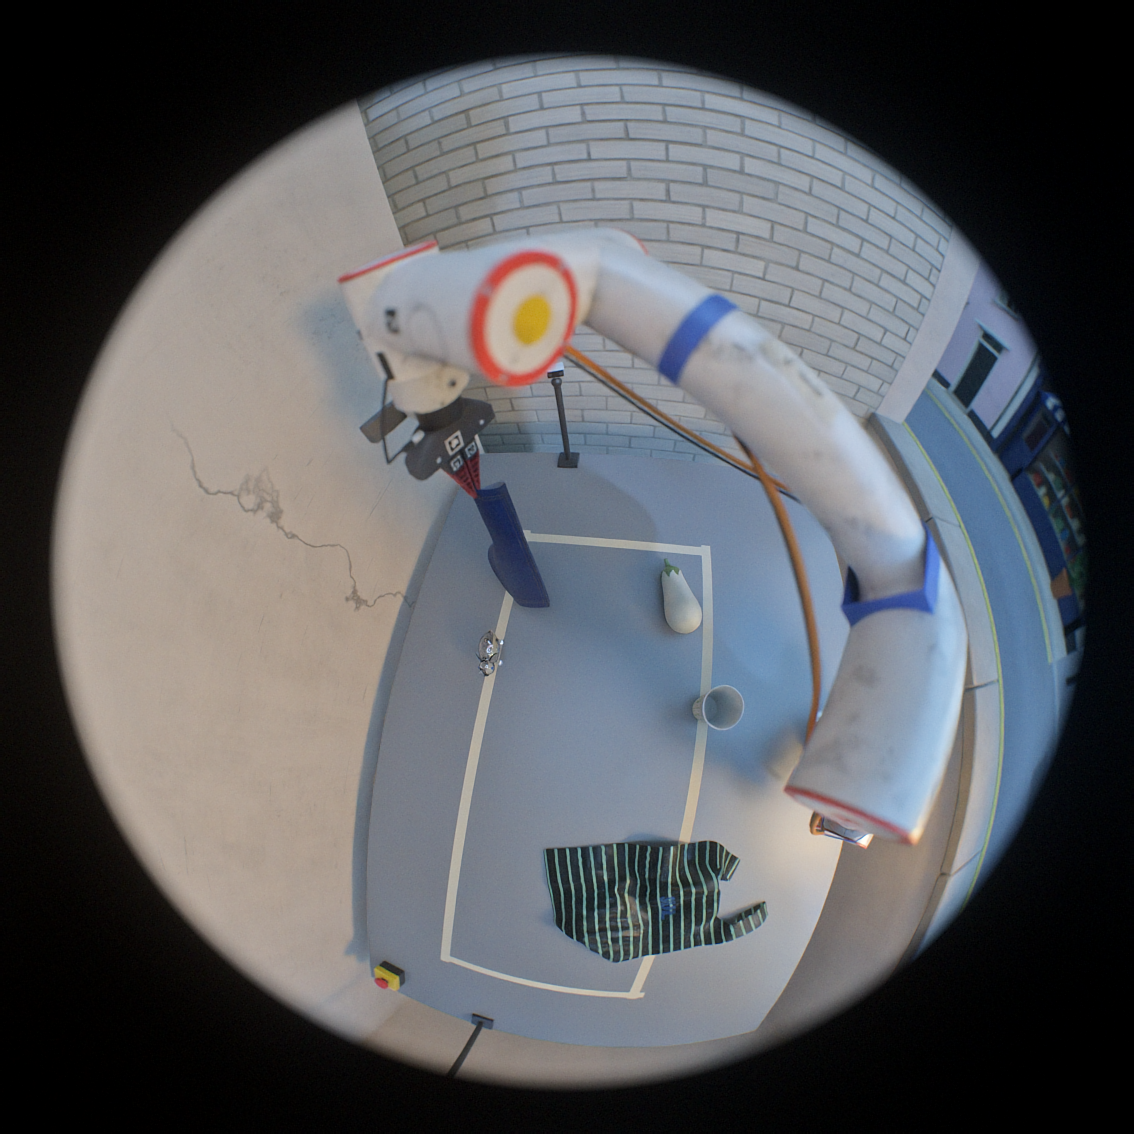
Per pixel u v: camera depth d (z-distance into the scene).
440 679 0.629
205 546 0.234
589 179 0.385
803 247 0.390
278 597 0.385
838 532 0.160
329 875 0.342
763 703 0.526
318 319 0.317
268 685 0.349
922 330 0.358
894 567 0.136
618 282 0.132
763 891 0.321
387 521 0.676
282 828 0.283
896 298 0.339
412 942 0.301
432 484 0.845
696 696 0.557
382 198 0.252
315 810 0.386
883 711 0.103
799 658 0.553
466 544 0.784
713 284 0.643
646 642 0.621
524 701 0.593
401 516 0.727
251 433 0.279
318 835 0.367
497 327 0.111
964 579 0.424
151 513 0.132
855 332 0.560
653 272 0.124
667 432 1.301
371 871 0.403
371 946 0.268
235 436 0.251
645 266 0.124
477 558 0.760
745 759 0.481
